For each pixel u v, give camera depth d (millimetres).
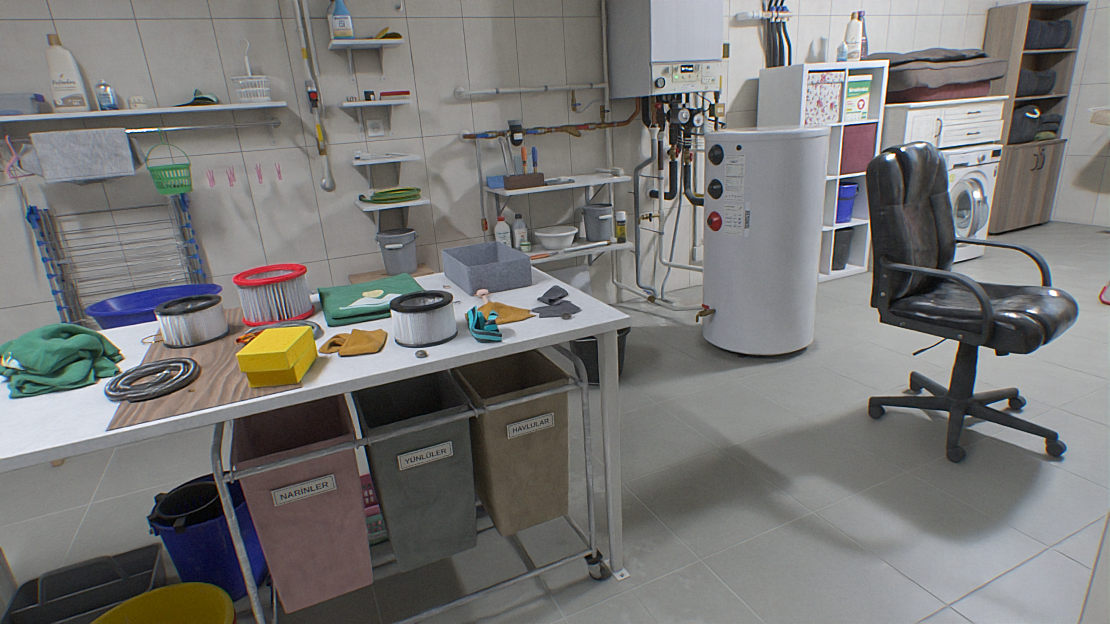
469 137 3355
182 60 2811
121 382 1264
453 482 1510
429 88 3303
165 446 2680
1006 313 2020
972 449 2252
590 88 3625
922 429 2405
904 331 3374
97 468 2538
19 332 2828
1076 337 3145
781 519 1952
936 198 2417
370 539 1828
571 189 3826
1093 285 3894
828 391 2760
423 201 3127
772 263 2933
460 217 3571
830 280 4370
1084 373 2763
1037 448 2230
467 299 1739
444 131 3399
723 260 3051
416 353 1336
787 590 1671
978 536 1821
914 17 4658
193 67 2836
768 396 2752
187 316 1477
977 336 2042
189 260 2982
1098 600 628
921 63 4041
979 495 2000
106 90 2629
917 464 2186
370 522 1912
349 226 3321
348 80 3126
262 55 2938
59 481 2460
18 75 2586
